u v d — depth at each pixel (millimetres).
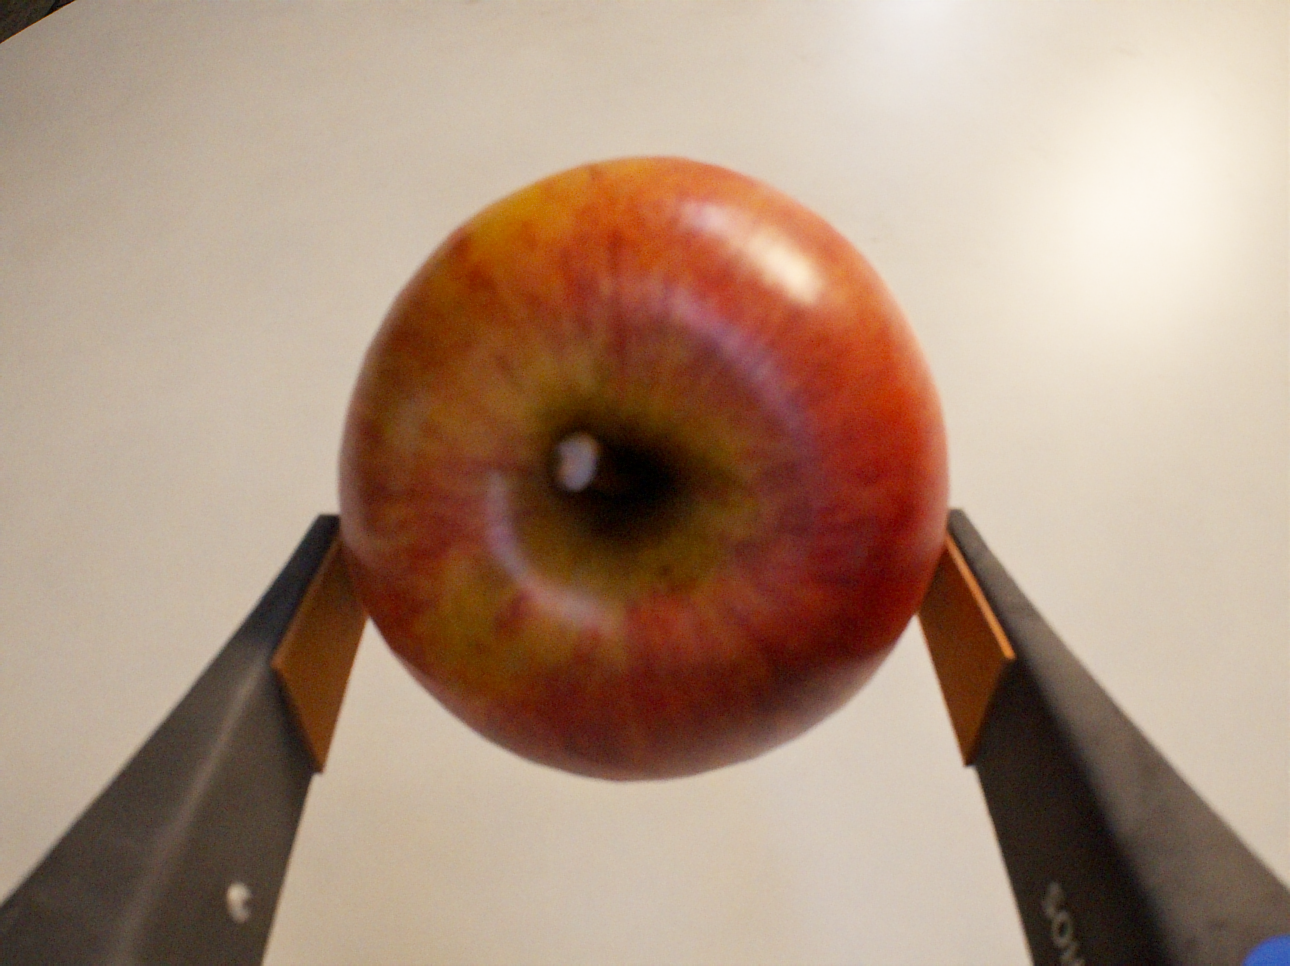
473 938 231
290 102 388
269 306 332
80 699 262
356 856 242
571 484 65
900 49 392
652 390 67
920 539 73
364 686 266
